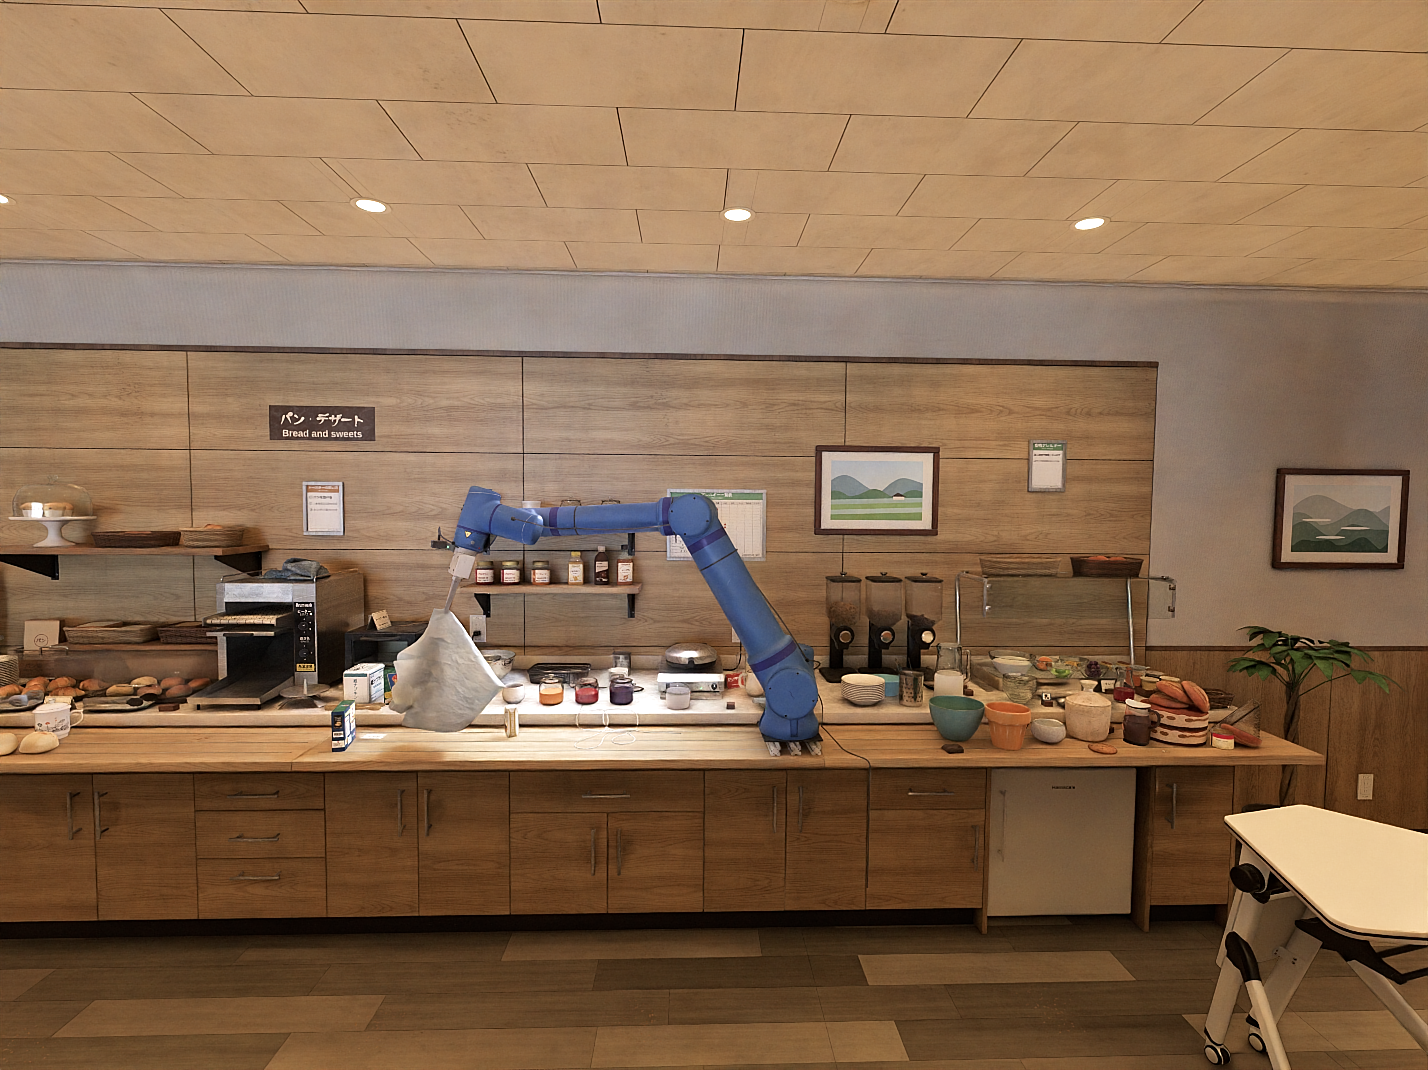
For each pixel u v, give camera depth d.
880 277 2.986
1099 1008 2.155
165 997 2.168
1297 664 2.608
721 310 2.983
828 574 3.062
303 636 2.578
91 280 2.877
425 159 1.986
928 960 2.375
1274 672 2.724
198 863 2.398
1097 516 3.095
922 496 3.047
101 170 2.070
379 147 1.921
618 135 1.847
